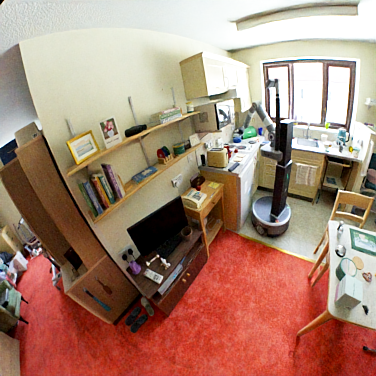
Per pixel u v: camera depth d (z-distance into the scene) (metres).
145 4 0.598
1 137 1.019
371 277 0.444
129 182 1.135
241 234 1.965
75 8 0.372
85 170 0.853
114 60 0.817
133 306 1.405
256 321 1.070
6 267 1.376
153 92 1.168
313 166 1.704
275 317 1.039
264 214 1.804
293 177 2.044
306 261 1.356
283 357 0.745
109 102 0.888
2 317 0.674
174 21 0.906
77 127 0.750
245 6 0.760
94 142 0.793
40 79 0.475
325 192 2.111
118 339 1.092
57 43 0.475
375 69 0.797
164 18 0.825
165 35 1.084
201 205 1.478
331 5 0.464
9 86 0.494
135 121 1.089
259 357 0.814
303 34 1.135
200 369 0.842
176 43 1.212
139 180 1.065
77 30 0.536
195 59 1.191
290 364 0.678
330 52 1.163
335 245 0.729
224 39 1.486
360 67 0.953
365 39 0.671
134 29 0.843
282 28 1.089
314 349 0.681
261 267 1.503
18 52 0.339
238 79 1.819
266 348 0.854
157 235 1.256
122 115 0.997
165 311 1.184
